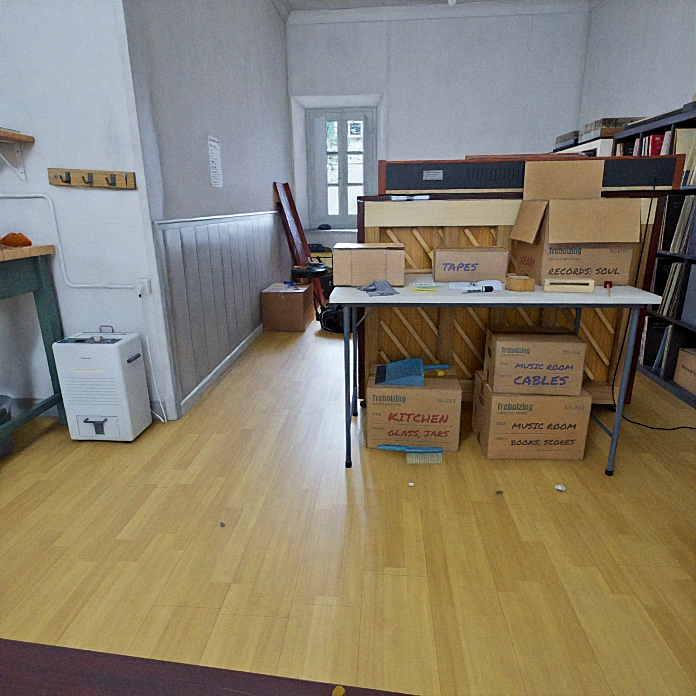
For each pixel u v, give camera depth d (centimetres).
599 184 207.8
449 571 142.4
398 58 506.2
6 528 164.3
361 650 117.7
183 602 132.6
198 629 124.1
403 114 521.6
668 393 270.3
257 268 398.9
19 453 214.3
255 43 390.8
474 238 229.1
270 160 445.9
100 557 150.1
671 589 134.8
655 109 363.1
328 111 566.9
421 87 512.5
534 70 499.5
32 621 127.2
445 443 209.5
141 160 208.7
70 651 64.1
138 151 207.7
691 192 280.9
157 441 223.4
